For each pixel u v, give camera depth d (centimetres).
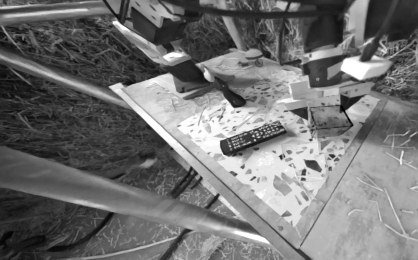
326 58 14.7
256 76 44.9
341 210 19.2
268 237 17.1
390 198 20.2
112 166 96.7
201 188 98.3
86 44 49.3
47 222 84.6
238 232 24.0
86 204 15.3
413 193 20.7
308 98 20.7
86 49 51.2
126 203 16.9
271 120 31.1
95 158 88.8
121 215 87.1
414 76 37.4
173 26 22.9
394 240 17.0
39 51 44.8
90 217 86.2
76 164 82.8
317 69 16.2
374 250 16.4
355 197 20.3
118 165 100.6
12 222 83.9
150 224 84.0
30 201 85.5
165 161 112.0
